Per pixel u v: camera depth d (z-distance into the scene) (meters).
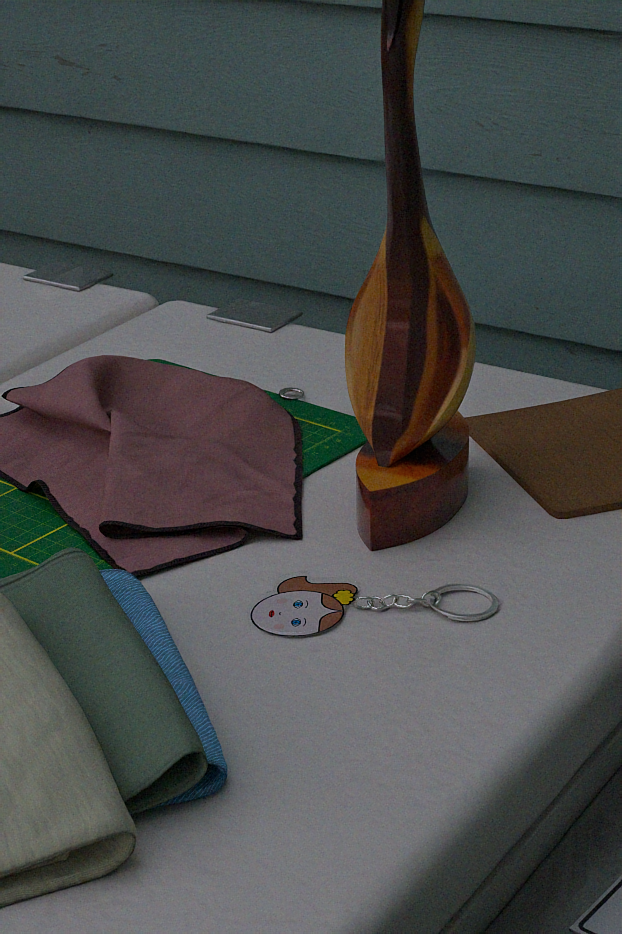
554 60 1.476
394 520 0.805
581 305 1.543
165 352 1.042
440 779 0.644
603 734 0.726
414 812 0.626
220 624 0.750
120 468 0.855
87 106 1.771
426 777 0.645
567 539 0.813
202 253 1.760
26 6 1.778
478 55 1.514
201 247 1.759
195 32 1.671
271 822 0.623
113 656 0.672
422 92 1.555
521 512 0.840
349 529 0.828
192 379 0.953
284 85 1.633
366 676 0.709
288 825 0.621
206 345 1.051
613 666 0.723
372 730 0.674
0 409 0.969
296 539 0.820
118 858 0.595
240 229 1.726
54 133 1.823
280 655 0.726
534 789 0.671
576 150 1.489
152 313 1.104
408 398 0.806
